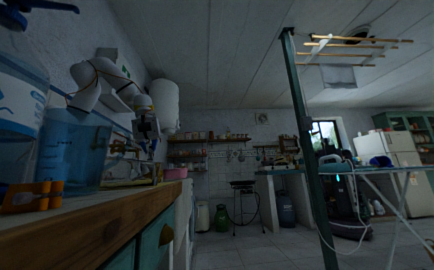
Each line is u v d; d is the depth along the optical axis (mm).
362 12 1386
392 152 2805
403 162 2698
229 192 2883
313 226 2307
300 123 1290
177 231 666
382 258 1494
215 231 2422
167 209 473
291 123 3396
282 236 2109
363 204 2123
